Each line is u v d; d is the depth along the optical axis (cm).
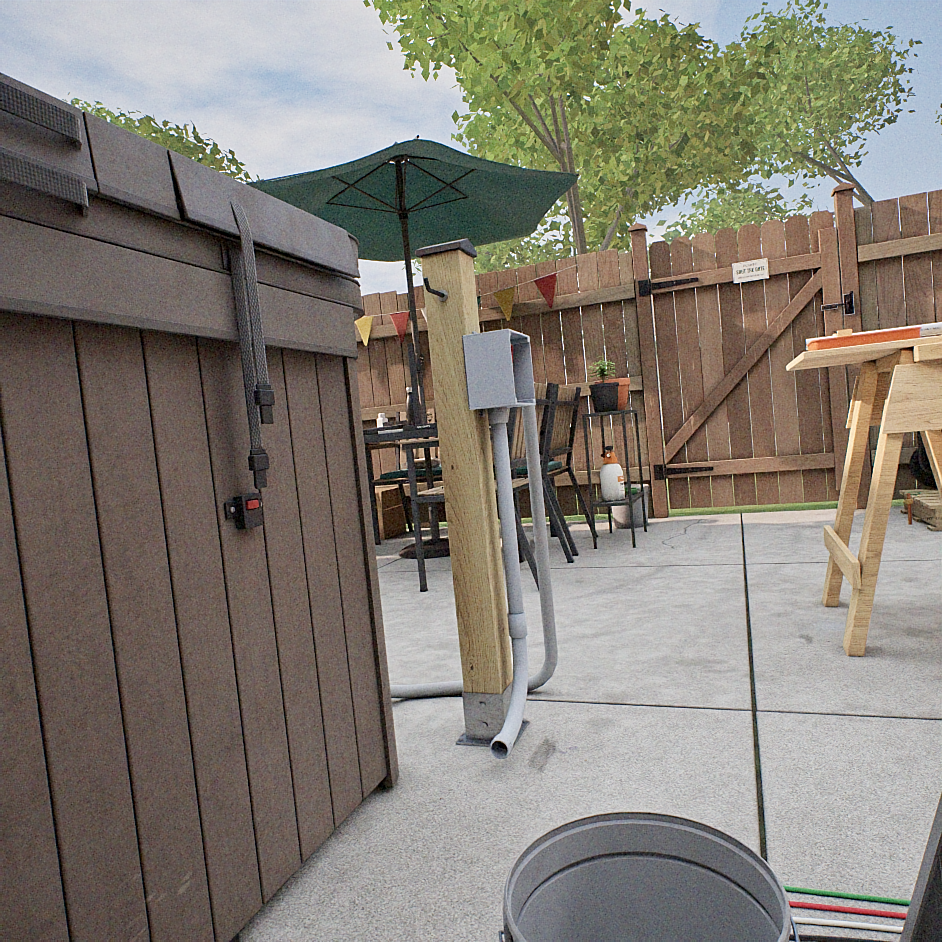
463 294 145.4
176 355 90.4
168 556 87.1
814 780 123.7
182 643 87.9
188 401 91.8
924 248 394.1
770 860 103.2
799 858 103.0
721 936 70.4
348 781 120.8
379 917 99.1
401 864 110.9
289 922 99.8
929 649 180.8
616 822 75.3
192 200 87.9
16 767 67.1
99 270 76.0
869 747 133.5
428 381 512.6
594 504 368.0
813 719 147.5
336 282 123.2
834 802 116.4
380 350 524.2
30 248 68.6
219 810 91.7
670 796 123.1
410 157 396.6
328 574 119.6
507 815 122.1
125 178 79.1
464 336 142.3
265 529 104.8
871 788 119.5
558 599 270.2
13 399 69.5
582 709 164.2
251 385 98.4
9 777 66.5
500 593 153.7
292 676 108.2
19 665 68.1
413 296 402.9
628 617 236.5
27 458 70.4
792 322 424.4
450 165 395.9
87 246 74.8
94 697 75.6
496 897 100.9
